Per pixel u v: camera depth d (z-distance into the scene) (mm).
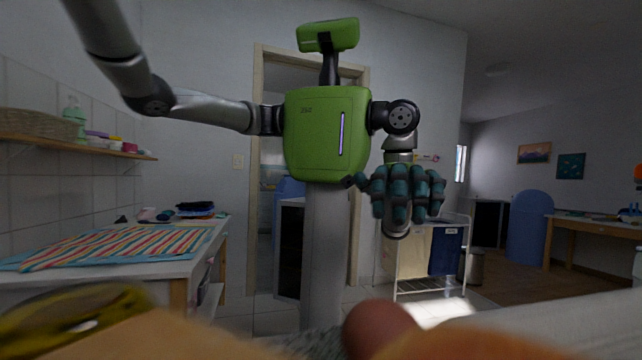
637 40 2317
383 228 705
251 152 1802
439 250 1976
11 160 762
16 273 637
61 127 766
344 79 3344
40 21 850
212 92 1703
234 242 1831
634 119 3210
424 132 2268
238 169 1797
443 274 2011
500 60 2805
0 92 723
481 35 2364
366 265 2196
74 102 864
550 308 306
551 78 3186
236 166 1782
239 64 1740
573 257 2953
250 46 1753
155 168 1636
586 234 2844
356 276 2159
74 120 878
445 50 2264
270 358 91
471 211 3639
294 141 702
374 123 654
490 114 4868
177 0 1596
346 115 657
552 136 4104
